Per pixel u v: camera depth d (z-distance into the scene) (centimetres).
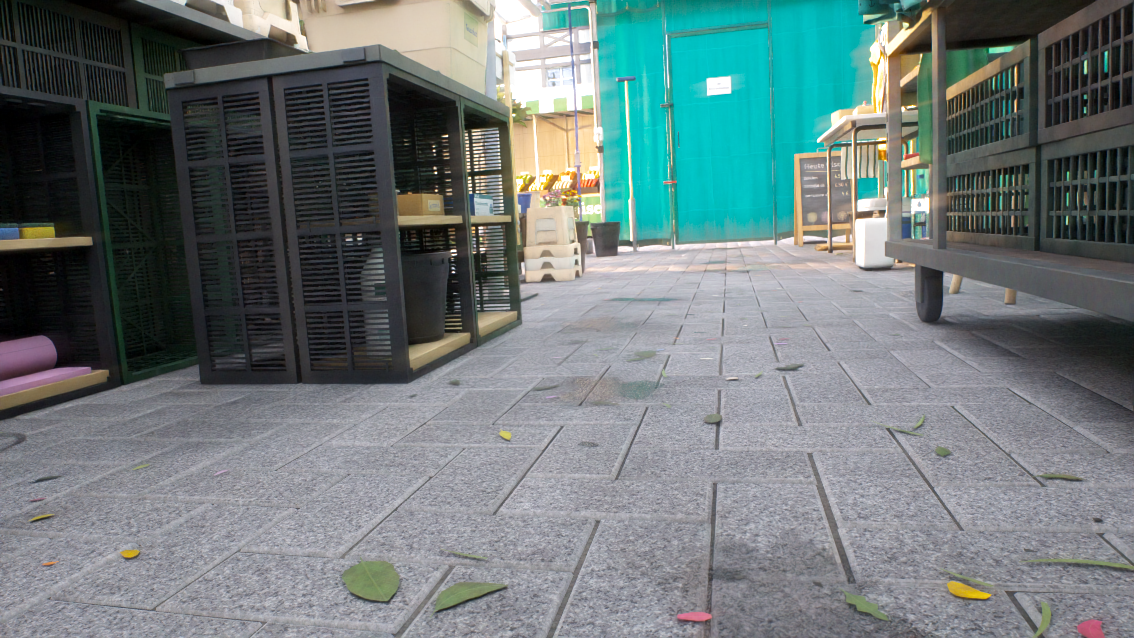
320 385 144.3
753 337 170.4
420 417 114.4
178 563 65.8
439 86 158.9
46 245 138.2
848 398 110.3
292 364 145.4
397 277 137.7
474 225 215.8
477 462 90.2
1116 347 134.8
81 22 173.4
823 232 655.5
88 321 155.6
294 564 64.6
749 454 87.1
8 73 140.7
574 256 381.7
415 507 76.7
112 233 197.1
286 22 213.4
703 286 303.5
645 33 664.0
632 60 673.7
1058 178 115.6
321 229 140.0
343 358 149.0
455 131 171.0
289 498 81.3
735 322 195.3
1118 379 110.9
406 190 176.5
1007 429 90.2
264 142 140.2
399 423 111.5
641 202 687.4
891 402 107.0
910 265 352.1
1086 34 114.9
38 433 117.0
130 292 184.4
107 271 151.9
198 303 148.5
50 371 146.0
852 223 400.3
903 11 138.6
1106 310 77.7
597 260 561.6
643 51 666.8
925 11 145.7
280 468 92.8
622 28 671.2
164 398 139.5
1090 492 69.2
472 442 99.2
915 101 359.8
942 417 97.4
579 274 393.4
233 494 83.4
